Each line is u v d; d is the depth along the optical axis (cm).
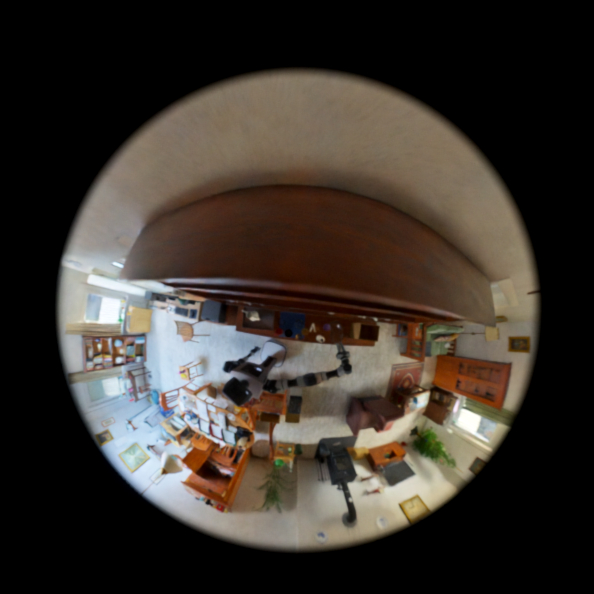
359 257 13.9
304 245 14.1
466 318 12.5
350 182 15.4
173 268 14.0
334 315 93.3
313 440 176.1
